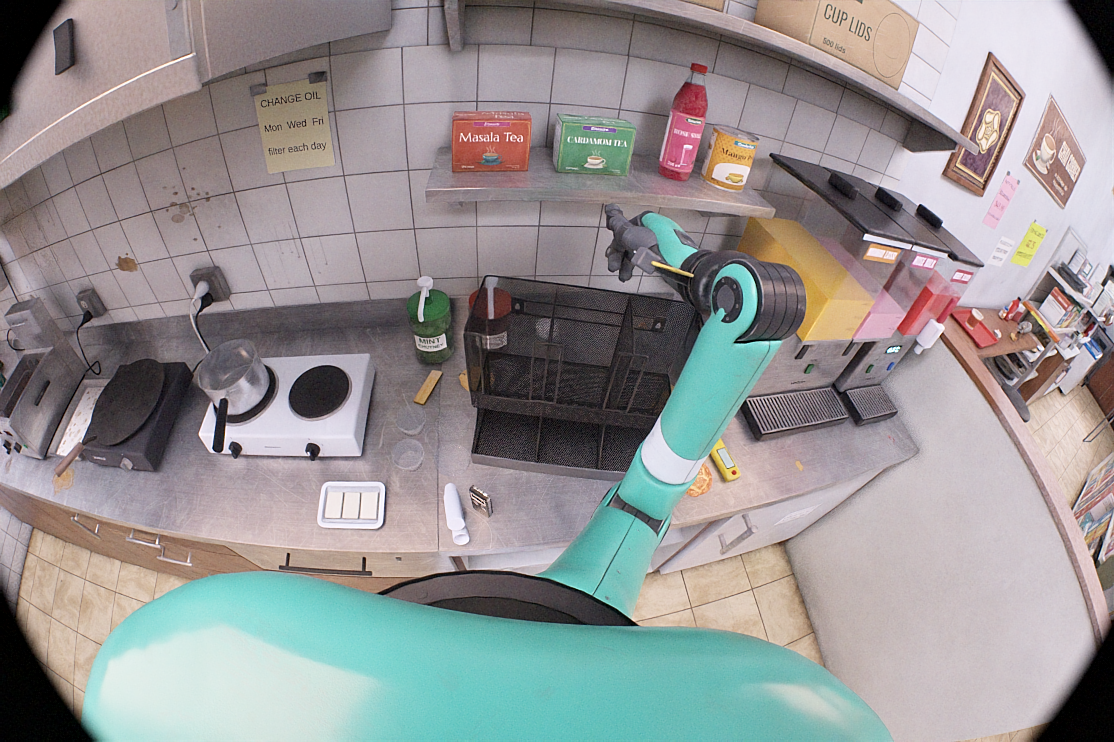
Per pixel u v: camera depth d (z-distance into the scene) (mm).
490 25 601
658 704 51
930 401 917
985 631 544
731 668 56
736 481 851
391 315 1057
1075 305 1366
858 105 776
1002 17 465
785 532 1356
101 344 839
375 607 63
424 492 761
